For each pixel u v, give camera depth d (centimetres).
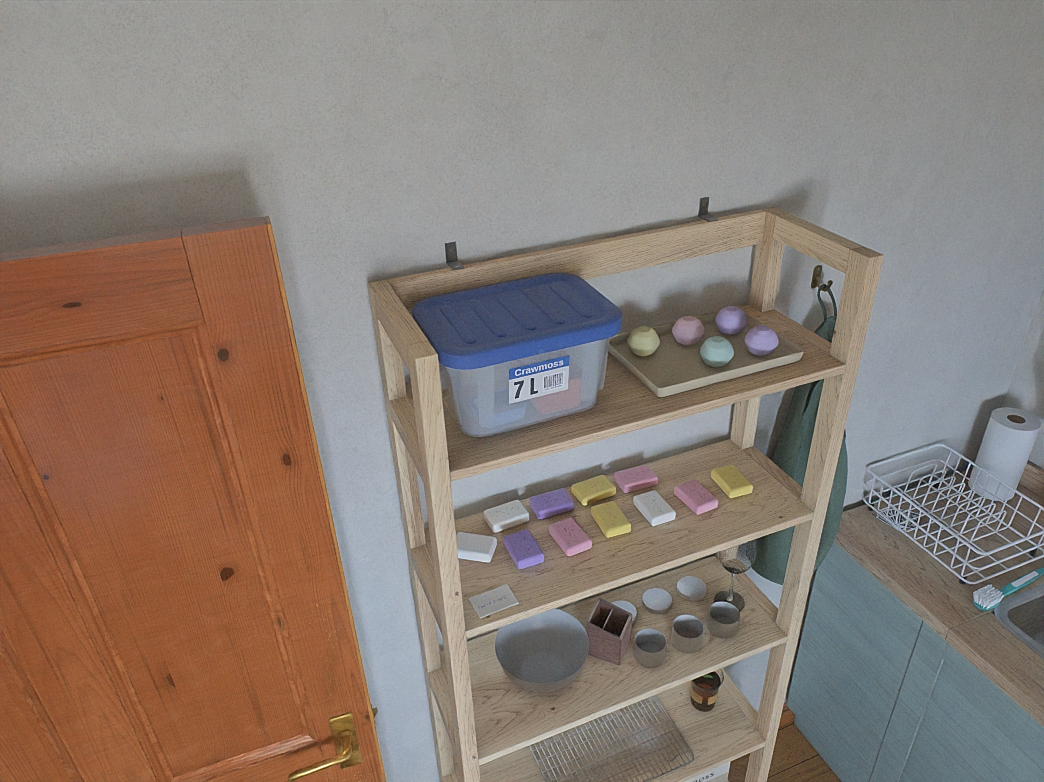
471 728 144.4
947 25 147.4
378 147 117.1
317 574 124.8
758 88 137.9
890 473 208.9
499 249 133.2
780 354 139.5
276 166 112.8
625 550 146.7
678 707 201.5
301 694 137.0
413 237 126.1
